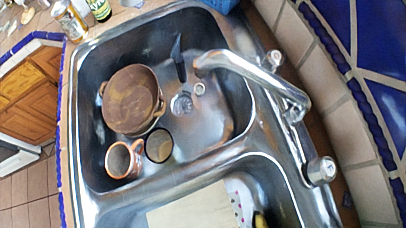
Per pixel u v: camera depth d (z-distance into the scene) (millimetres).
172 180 309
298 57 350
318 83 310
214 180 449
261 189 427
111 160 420
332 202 270
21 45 516
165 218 426
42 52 631
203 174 311
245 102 402
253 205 430
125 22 461
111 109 502
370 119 200
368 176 221
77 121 362
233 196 439
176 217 426
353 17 191
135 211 408
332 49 244
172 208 436
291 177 297
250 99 370
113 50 480
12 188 1153
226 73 479
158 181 309
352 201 268
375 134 194
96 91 492
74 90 393
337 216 259
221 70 512
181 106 568
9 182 1173
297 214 276
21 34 531
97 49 451
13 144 966
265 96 345
